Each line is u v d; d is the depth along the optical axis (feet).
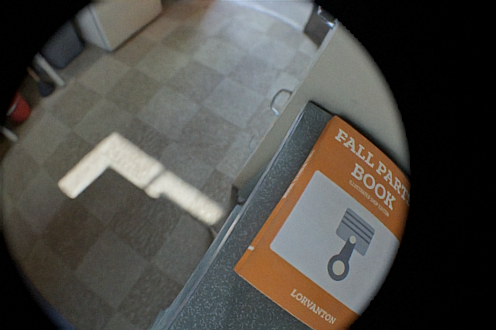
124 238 3.052
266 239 0.697
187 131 3.604
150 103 3.770
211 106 3.766
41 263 2.883
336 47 0.690
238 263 0.719
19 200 3.177
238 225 0.781
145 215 3.161
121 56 4.148
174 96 3.822
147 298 2.804
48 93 3.777
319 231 0.706
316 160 0.787
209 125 3.646
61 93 3.858
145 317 2.722
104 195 3.243
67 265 2.899
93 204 3.196
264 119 3.702
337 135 0.824
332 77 0.822
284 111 1.217
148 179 3.333
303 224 0.713
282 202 0.751
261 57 4.180
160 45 4.247
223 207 3.216
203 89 3.881
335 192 0.749
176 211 3.187
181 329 0.667
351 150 0.805
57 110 3.730
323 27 4.091
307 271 0.664
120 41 4.028
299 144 0.886
